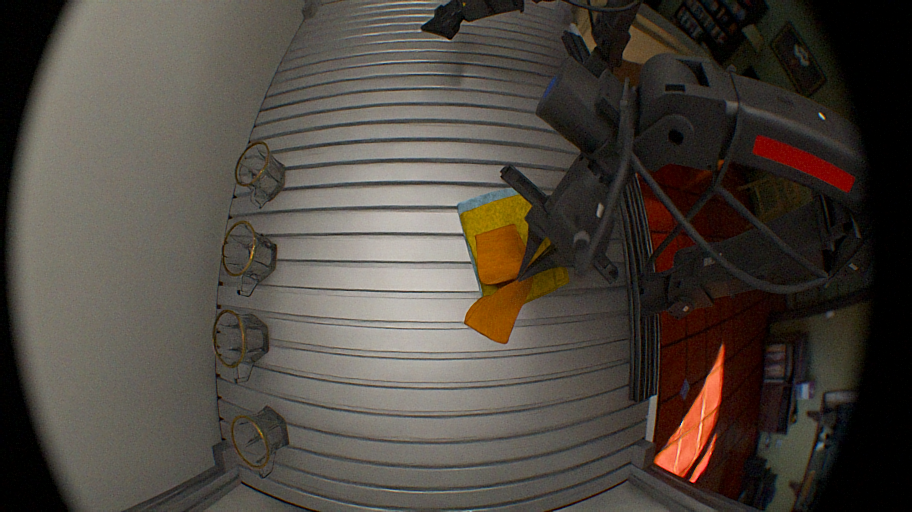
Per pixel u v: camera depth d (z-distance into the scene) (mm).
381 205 396
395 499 296
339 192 399
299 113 437
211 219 334
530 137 437
